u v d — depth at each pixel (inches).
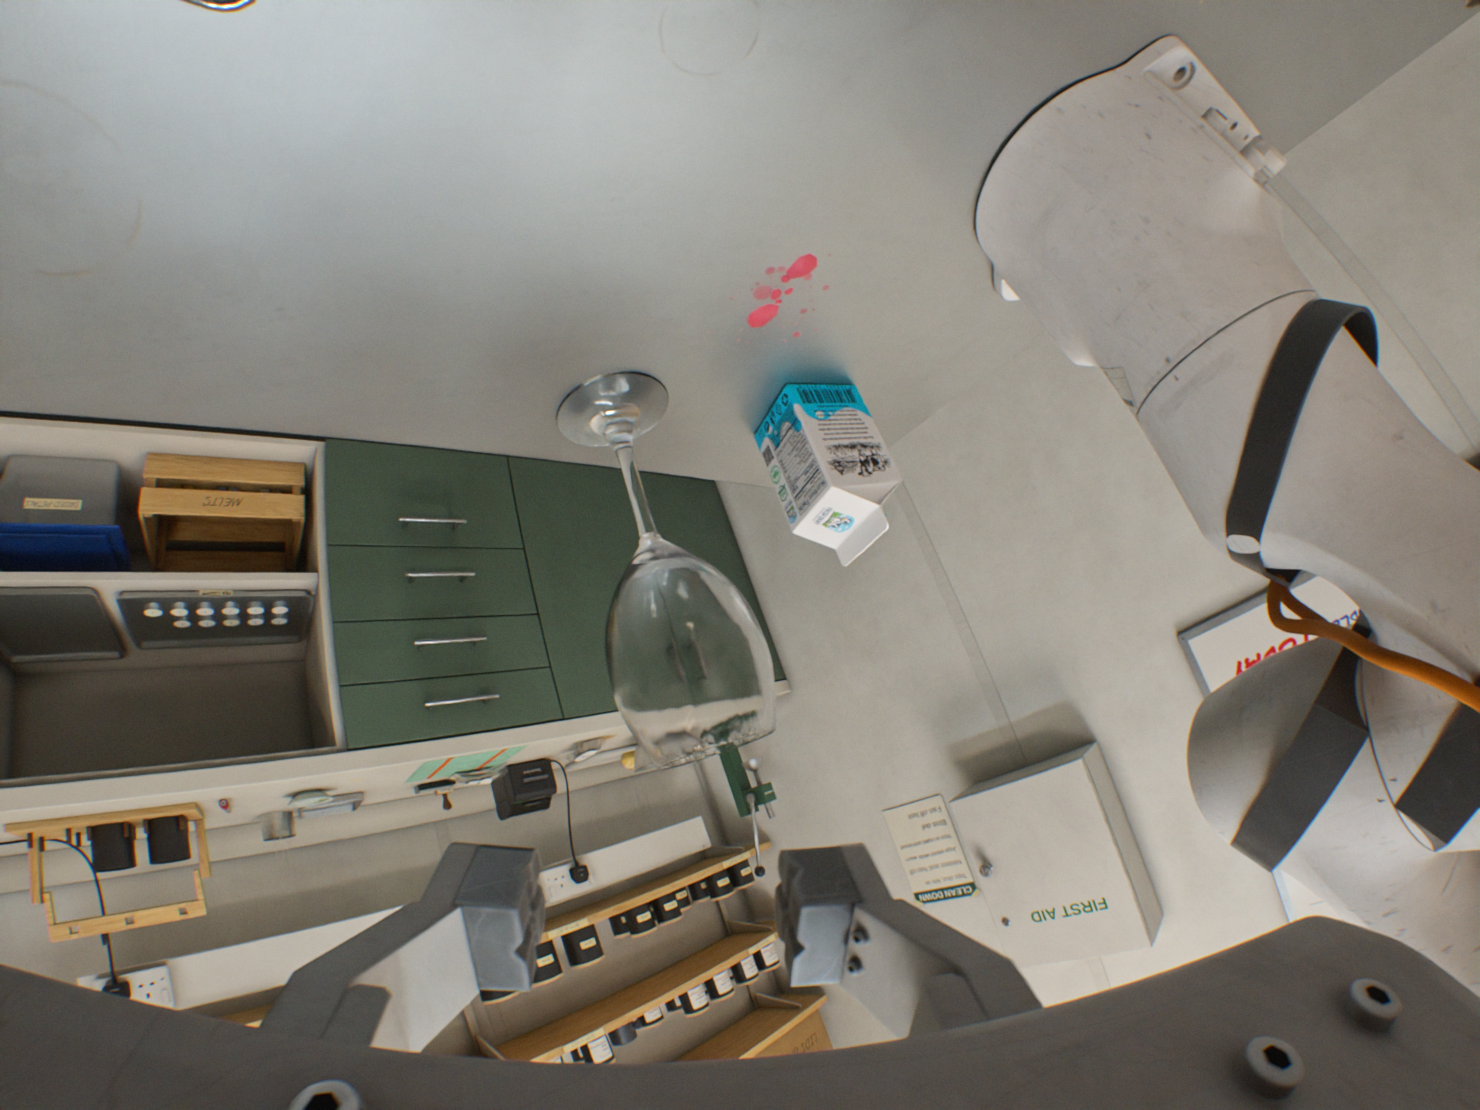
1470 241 27.93
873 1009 3.11
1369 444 6.70
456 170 7.41
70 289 5.73
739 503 83.34
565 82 6.85
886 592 67.04
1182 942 43.05
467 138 7.04
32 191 4.46
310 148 6.11
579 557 64.20
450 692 47.80
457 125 6.80
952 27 7.57
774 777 78.41
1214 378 8.32
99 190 4.97
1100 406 50.58
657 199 9.27
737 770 74.77
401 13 5.17
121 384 7.47
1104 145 8.96
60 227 5.01
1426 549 5.90
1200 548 44.62
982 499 59.12
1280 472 7.61
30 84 3.60
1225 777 9.55
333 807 50.65
